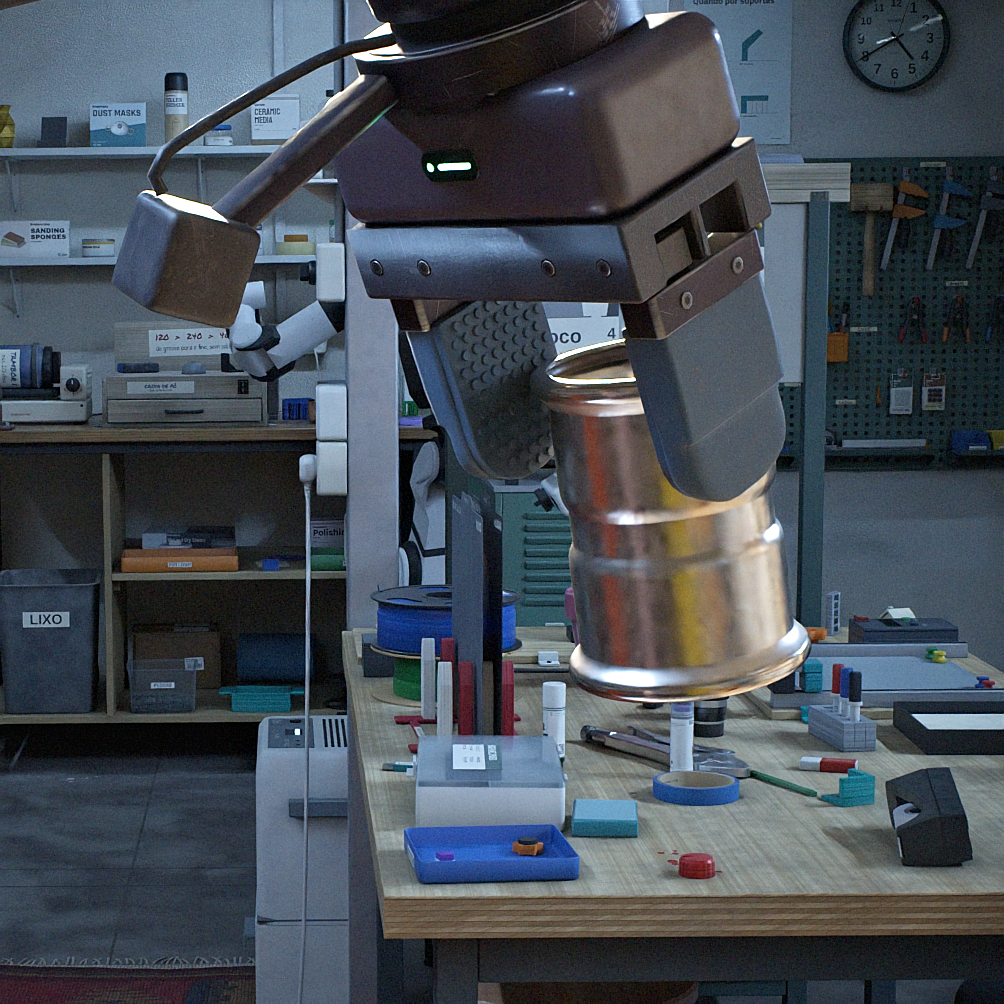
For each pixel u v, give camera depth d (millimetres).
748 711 2918
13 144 6278
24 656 5957
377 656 3176
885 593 6535
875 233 6381
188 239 515
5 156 6188
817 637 3404
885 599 6537
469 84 532
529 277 555
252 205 529
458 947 2150
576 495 603
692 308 546
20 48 6362
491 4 533
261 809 3878
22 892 4889
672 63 530
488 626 2748
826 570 6528
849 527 6511
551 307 3629
